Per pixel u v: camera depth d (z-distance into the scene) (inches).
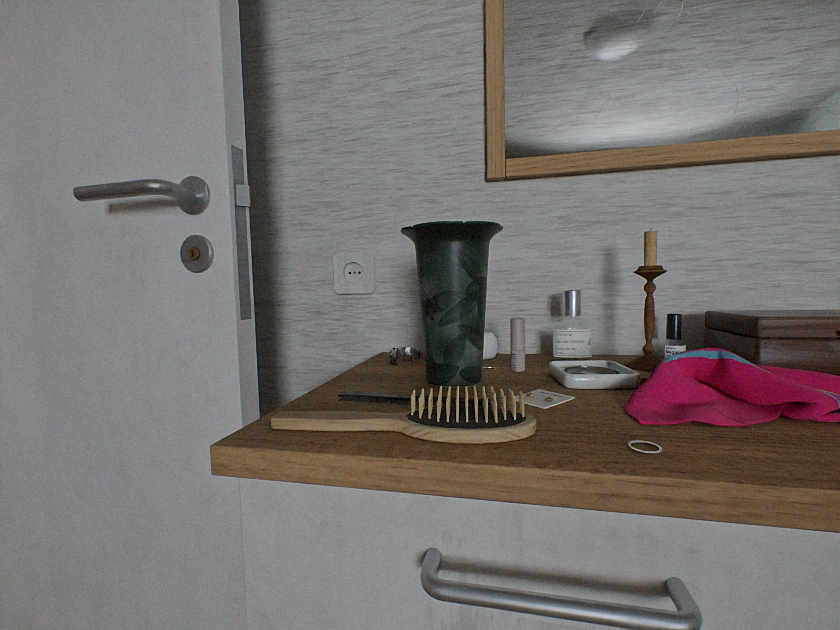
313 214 29.74
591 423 13.23
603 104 24.60
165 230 21.55
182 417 22.20
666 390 14.85
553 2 24.78
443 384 18.13
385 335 29.22
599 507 9.77
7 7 23.18
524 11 25.17
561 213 26.02
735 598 9.84
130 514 23.69
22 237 24.22
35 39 22.83
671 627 8.81
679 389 14.85
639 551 10.24
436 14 26.79
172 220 21.39
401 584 11.75
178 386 22.11
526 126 25.65
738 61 22.93
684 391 14.87
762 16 22.53
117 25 21.35
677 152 23.58
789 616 9.61
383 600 11.91
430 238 17.38
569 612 9.27
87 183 22.66
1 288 24.99
